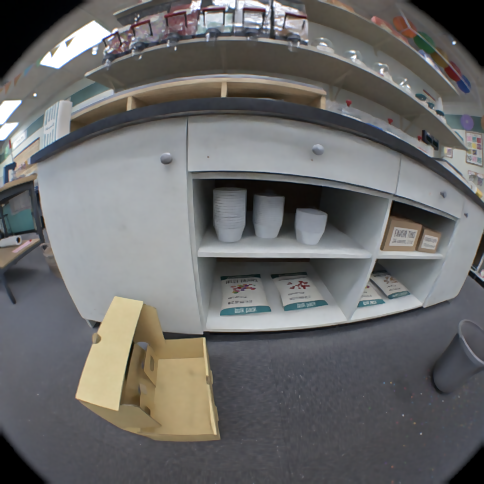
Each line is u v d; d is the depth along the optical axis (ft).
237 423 1.447
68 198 1.307
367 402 1.496
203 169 1.368
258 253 1.862
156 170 1.332
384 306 2.632
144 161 1.282
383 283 3.062
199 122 1.183
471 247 1.962
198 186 1.744
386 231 1.962
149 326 1.756
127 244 1.615
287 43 1.270
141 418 0.883
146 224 1.542
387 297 2.849
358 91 2.143
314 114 1.102
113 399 0.720
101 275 1.761
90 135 1.045
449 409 0.779
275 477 0.854
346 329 2.683
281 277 3.248
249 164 1.373
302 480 0.781
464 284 3.559
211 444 1.195
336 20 1.092
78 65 2.705
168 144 1.242
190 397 1.675
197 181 1.678
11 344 1.124
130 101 1.255
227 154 1.325
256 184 3.217
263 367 2.138
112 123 0.997
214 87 1.404
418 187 1.454
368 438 1.052
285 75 2.188
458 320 2.269
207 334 2.601
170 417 1.400
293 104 1.066
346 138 1.267
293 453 1.098
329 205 3.046
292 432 1.331
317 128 1.236
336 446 1.082
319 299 2.697
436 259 2.276
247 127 1.229
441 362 1.326
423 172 1.363
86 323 2.347
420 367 1.692
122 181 1.334
